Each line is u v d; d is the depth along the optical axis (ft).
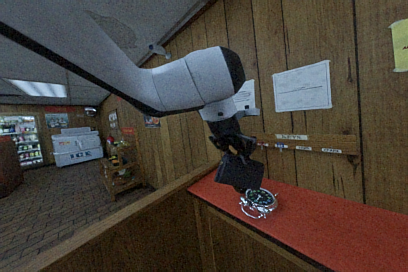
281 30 1.715
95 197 5.557
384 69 1.207
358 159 1.394
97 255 1.130
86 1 2.221
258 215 1.350
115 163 5.559
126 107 6.854
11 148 7.424
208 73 0.452
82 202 5.261
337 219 1.229
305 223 1.212
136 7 2.408
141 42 3.469
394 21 1.139
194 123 3.194
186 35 2.977
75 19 0.233
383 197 1.311
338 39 1.379
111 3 2.292
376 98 1.260
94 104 12.799
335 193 1.559
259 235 1.273
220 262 1.759
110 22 2.715
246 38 2.045
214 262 1.842
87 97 9.512
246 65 2.103
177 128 3.748
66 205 5.139
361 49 1.283
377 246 0.969
